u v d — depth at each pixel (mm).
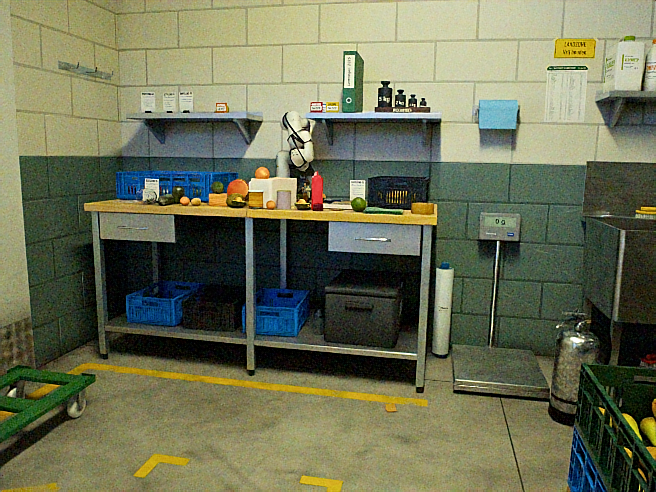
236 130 3252
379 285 2714
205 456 1997
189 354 3029
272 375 2761
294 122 2834
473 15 2873
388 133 3067
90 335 3204
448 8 2893
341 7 3008
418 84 2990
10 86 2491
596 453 1381
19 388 2326
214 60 3210
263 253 3344
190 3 3185
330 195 3197
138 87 3340
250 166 3271
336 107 2867
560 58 2818
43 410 2003
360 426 2248
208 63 3221
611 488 1230
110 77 3259
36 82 2657
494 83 2907
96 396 2472
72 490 1766
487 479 1879
